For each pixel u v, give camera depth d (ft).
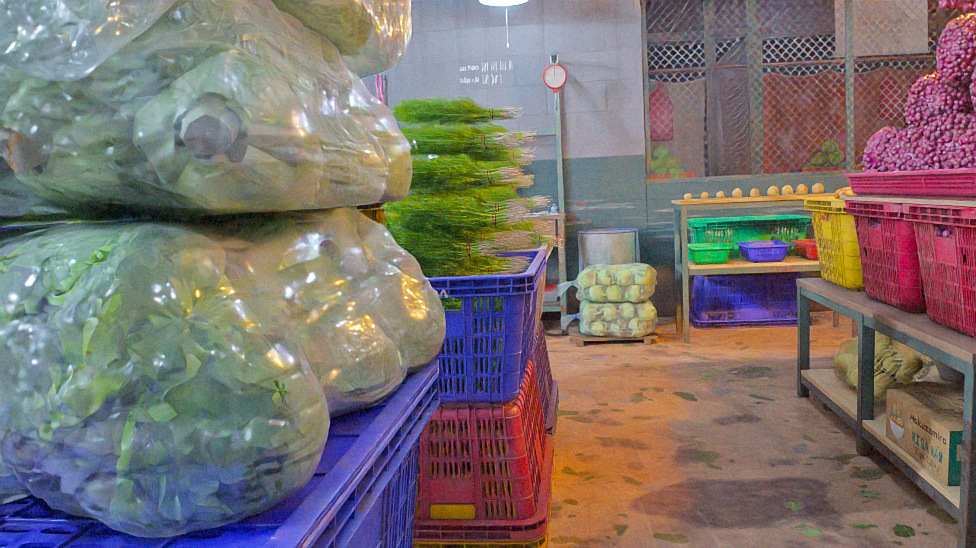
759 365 12.101
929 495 6.329
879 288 7.783
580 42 16.480
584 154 16.765
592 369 12.455
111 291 1.730
